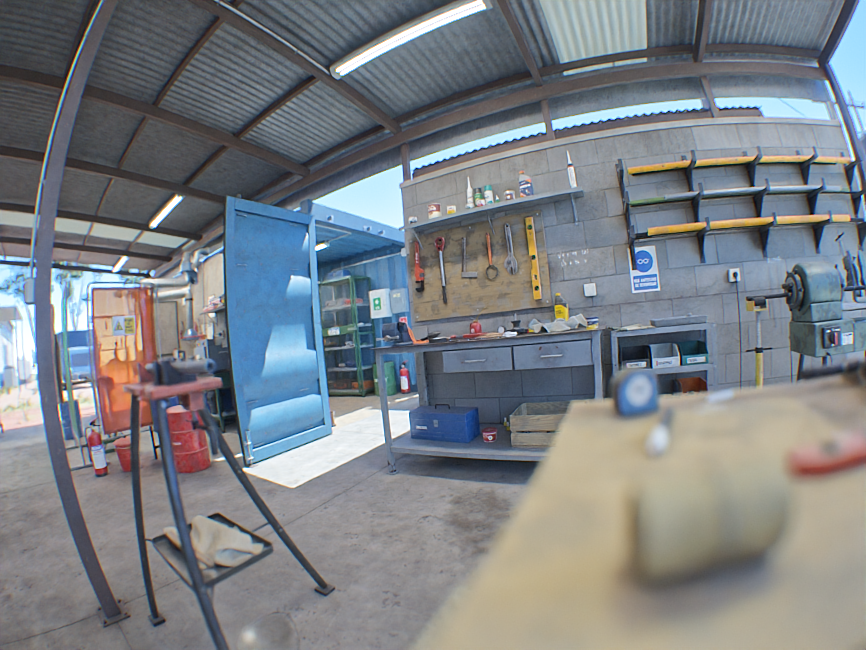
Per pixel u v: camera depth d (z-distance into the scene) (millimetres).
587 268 2496
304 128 3069
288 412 3270
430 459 2804
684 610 127
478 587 191
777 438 274
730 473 151
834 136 1371
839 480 154
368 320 6508
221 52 1817
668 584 147
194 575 577
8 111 955
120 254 4694
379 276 6373
